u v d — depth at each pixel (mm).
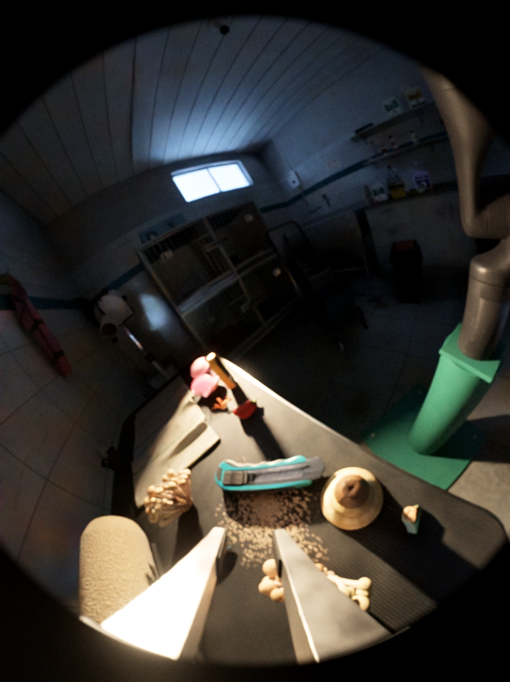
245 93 569
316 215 2138
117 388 914
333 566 72
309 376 1122
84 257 1101
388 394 696
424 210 778
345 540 93
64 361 475
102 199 1019
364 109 537
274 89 553
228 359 1628
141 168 1066
